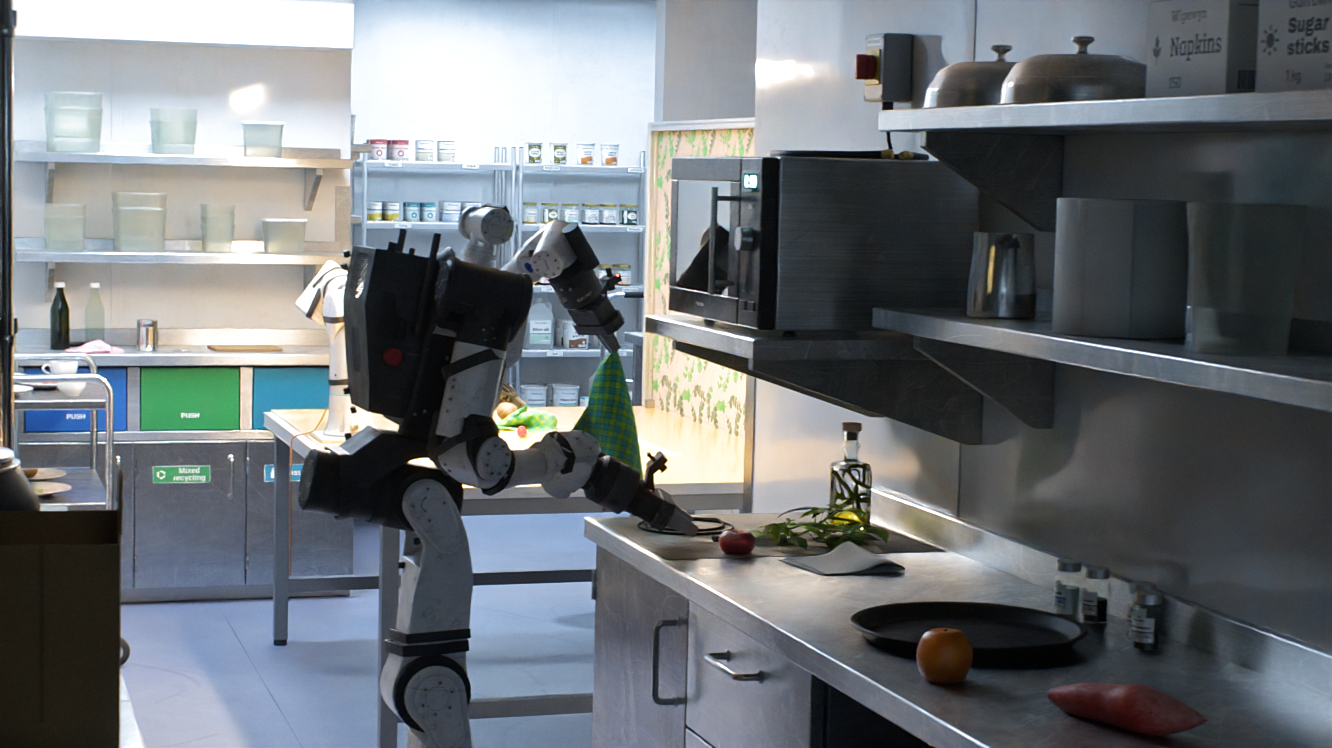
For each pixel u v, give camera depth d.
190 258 8.198
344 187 8.655
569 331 13.246
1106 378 3.673
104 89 8.365
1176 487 3.464
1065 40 3.803
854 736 3.402
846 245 3.948
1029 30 3.930
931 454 4.332
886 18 4.531
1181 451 3.449
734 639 3.720
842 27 4.755
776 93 5.138
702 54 9.031
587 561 9.310
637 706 4.250
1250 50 2.888
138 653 7.372
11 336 4.113
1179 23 3.001
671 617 4.046
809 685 3.394
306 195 8.561
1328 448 3.080
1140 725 2.815
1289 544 3.171
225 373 8.171
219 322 8.566
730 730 3.741
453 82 13.339
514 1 13.402
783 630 3.434
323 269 7.074
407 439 4.082
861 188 3.946
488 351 3.901
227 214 8.538
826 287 3.944
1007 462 4.019
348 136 8.645
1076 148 3.767
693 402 7.461
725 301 4.079
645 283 7.857
